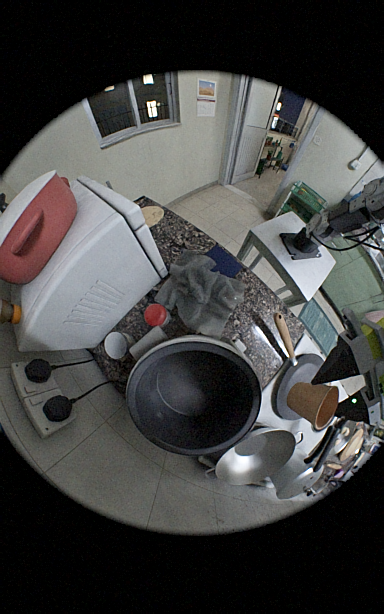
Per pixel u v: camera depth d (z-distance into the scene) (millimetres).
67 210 124
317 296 1326
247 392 206
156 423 197
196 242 445
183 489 129
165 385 290
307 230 341
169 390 287
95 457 103
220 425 214
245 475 195
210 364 303
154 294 401
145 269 291
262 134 935
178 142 805
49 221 99
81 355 311
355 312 934
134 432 236
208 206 1622
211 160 1273
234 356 198
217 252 435
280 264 407
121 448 164
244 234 1503
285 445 224
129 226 184
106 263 188
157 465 174
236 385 270
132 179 920
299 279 389
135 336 371
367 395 56
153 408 230
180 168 1153
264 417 306
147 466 157
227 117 642
